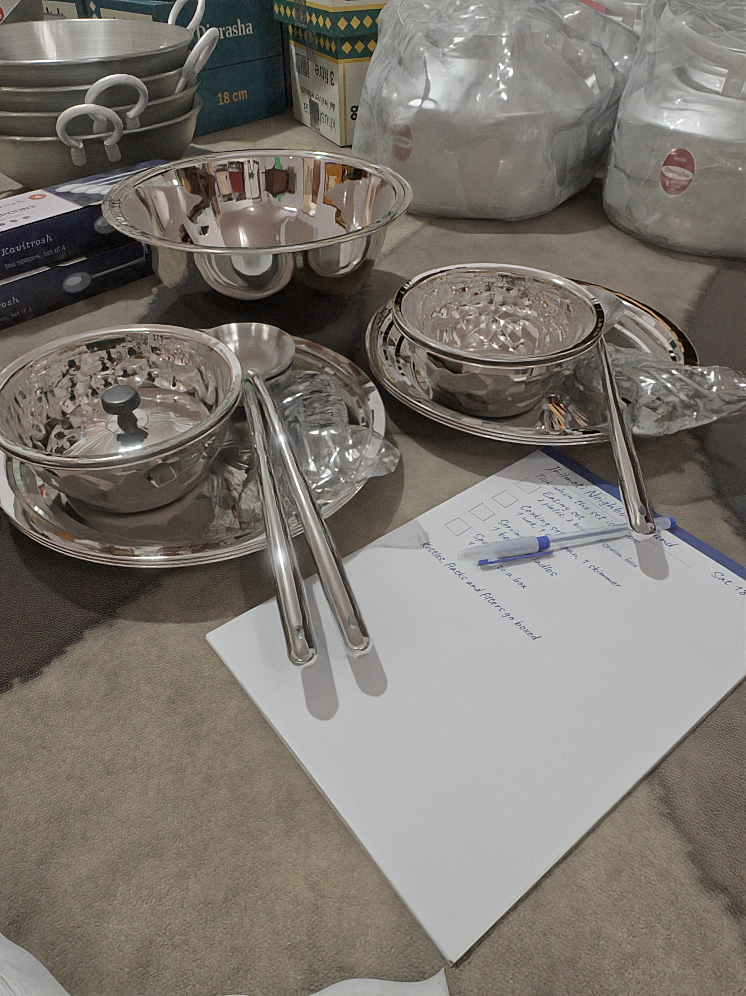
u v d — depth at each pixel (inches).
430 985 10.51
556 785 13.22
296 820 12.83
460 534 18.30
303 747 13.78
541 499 19.36
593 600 16.64
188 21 43.18
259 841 12.55
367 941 11.37
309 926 11.53
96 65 29.89
